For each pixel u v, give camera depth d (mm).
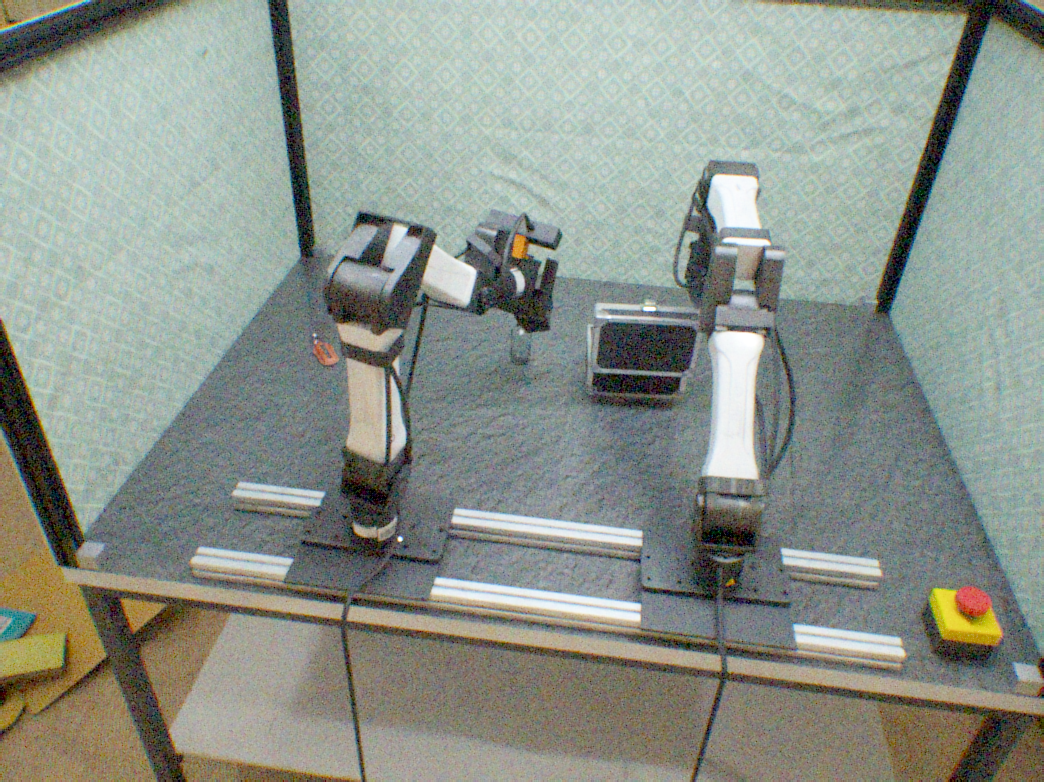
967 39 1491
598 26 1588
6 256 988
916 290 1674
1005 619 1142
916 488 1355
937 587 1184
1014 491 1209
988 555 1239
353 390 1031
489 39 1628
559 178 1771
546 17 1591
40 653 1830
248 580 1134
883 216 1725
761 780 1479
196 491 1284
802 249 1790
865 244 1765
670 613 1082
